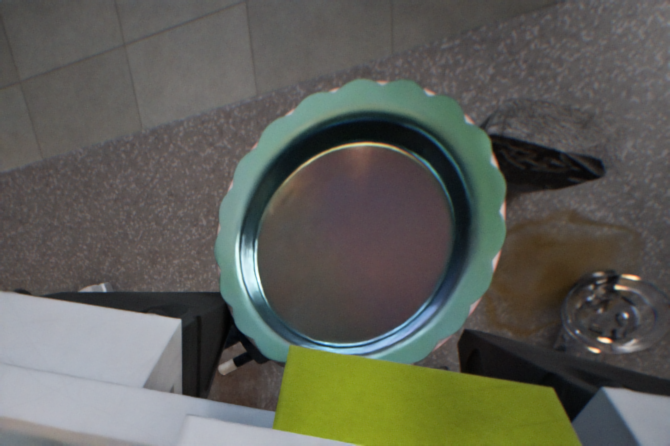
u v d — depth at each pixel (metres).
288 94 0.324
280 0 0.994
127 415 0.056
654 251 0.317
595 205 0.313
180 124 0.346
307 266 0.116
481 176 0.092
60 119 1.185
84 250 0.403
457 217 0.102
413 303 0.111
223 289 0.113
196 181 0.360
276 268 0.118
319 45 1.010
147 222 0.381
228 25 1.030
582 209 0.315
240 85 1.070
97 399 0.058
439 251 0.107
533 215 0.322
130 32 1.076
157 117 1.135
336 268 0.114
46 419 0.055
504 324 0.354
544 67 0.291
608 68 0.285
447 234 0.105
